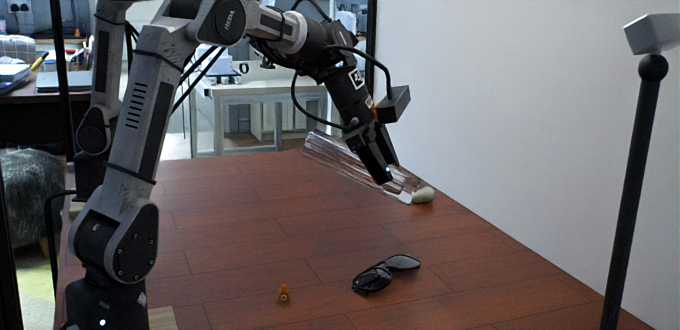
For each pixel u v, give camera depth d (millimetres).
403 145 1537
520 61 1087
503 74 1135
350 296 920
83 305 687
